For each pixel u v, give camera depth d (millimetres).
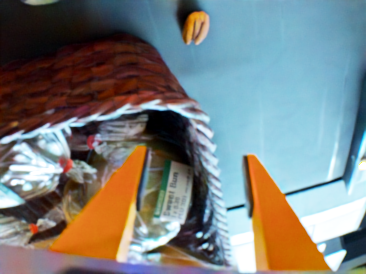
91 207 136
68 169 340
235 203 550
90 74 303
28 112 297
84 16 330
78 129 417
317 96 405
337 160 493
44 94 305
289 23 339
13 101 311
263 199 137
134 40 337
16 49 351
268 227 123
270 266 106
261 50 360
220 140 448
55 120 273
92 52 332
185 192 373
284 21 337
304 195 552
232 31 344
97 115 267
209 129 282
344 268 886
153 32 343
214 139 446
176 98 264
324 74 383
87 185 371
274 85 391
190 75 379
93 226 127
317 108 418
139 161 164
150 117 409
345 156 488
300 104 412
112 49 323
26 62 351
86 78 303
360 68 378
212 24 339
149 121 413
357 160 456
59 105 286
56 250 117
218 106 409
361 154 443
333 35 348
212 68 373
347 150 479
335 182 537
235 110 415
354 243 922
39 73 326
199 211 546
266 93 399
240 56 364
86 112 269
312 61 370
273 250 113
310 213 596
